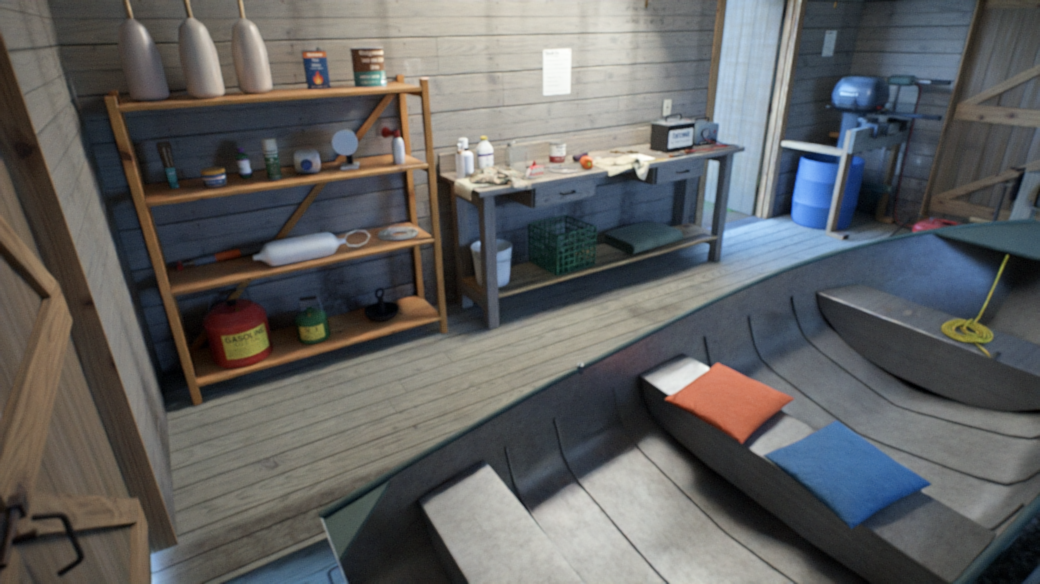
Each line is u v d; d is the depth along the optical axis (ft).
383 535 6.864
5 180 4.789
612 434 8.615
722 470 7.811
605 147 13.700
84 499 4.420
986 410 8.272
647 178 12.915
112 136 8.773
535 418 7.950
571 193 11.453
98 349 5.789
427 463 7.094
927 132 16.531
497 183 10.734
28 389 3.805
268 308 10.896
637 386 8.815
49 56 6.861
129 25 7.846
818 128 18.093
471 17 11.082
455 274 12.833
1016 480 6.902
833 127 18.496
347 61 10.174
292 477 7.944
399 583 6.943
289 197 10.426
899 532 5.960
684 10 13.741
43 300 4.952
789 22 15.994
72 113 7.530
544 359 10.672
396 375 10.260
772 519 7.423
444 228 12.301
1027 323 9.235
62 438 4.507
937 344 8.599
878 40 17.085
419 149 11.418
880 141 16.095
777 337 9.962
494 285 11.442
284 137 10.047
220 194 8.661
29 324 4.428
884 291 10.276
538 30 11.914
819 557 6.778
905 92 16.783
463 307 12.687
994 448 7.636
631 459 8.366
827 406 9.028
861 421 8.774
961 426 8.181
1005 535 5.198
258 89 8.887
